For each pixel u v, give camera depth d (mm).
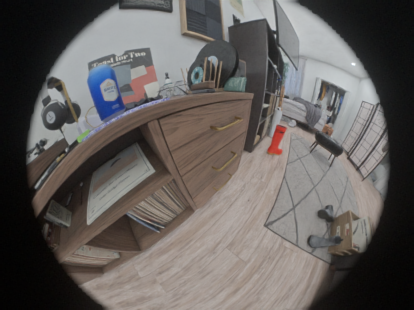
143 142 409
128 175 233
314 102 1598
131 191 199
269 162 968
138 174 235
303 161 907
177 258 379
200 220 589
